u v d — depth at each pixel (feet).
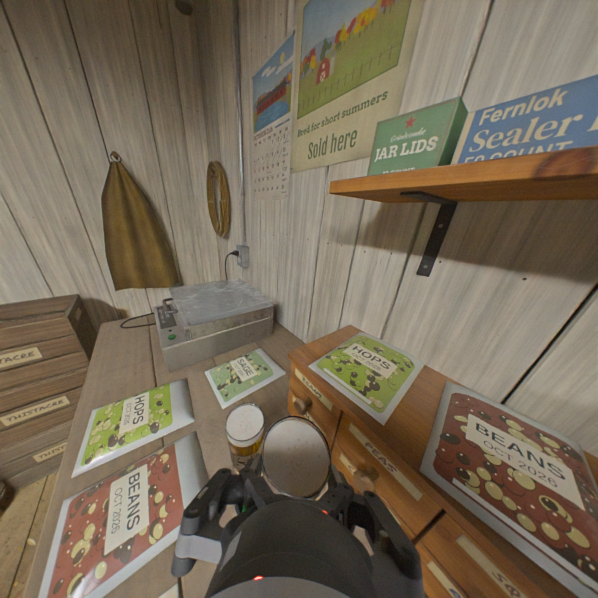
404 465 0.821
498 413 0.961
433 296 1.301
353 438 1.052
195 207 4.299
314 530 0.258
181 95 3.515
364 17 1.279
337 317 2.055
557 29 0.766
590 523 0.623
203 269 4.911
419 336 1.426
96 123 3.070
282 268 2.711
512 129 0.624
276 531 0.252
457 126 0.789
